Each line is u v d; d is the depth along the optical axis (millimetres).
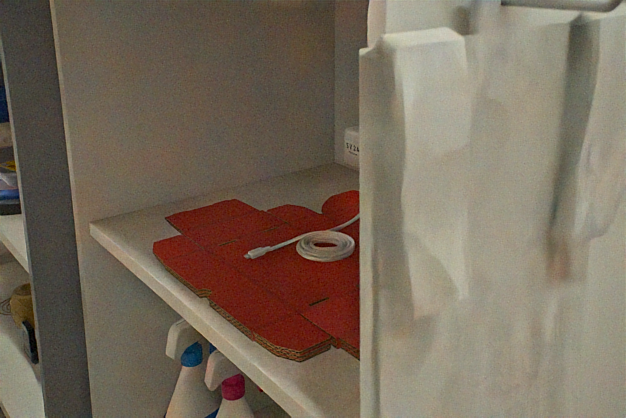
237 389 984
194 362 1063
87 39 982
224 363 970
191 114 1104
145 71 1043
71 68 977
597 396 721
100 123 1017
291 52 1198
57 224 1049
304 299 791
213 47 1104
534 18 531
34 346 1501
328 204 1071
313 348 704
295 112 1230
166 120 1080
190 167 1123
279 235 960
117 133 1036
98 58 997
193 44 1082
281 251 911
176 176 1110
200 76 1100
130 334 1119
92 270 1057
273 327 735
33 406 1376
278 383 661
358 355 697
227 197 1130
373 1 445
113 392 1123
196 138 1118
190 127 1108
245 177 1192
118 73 1019
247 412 1004
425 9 458
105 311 1084
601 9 418
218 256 899
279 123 1213
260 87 1174
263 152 1205
